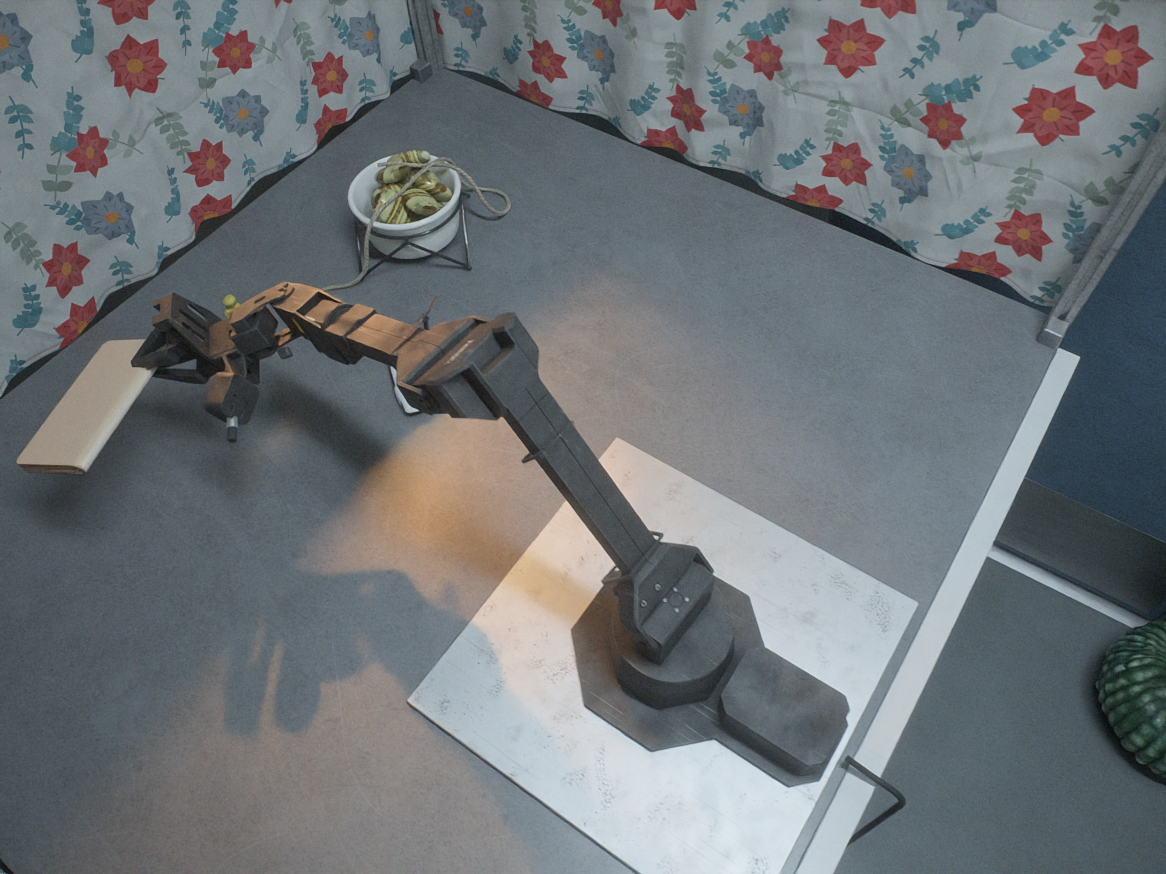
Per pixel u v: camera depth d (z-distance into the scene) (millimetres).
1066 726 1691
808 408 1120
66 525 1057
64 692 939
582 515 767
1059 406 1523
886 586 970
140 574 1017
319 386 1166
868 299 1223
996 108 1039
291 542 1034
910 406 1117
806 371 1154
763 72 1220
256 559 1023
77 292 1211
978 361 1155
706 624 866
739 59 1223
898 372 1149
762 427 1106
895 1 1038
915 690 915
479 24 1468
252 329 925
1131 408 1438
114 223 1205
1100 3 904
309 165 1428
